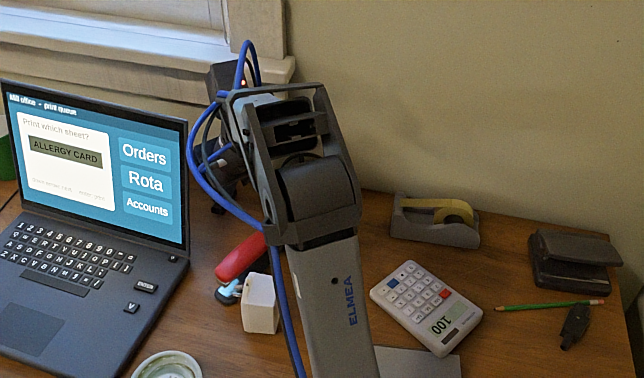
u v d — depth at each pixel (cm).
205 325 79.1
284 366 74.5
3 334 75.5
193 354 75.6
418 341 77.5
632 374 74.1
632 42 72.2
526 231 93.3
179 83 94.5
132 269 84.0
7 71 103.6
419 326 76.9
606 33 72.3
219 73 75.3
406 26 78.9
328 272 47.2
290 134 49.5
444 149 91.2
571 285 83.0
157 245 86.3
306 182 45.3
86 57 96.2
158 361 73.1
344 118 92.4
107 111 78.6
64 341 74.8
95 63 96.5
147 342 76.9
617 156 83.7
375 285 84.6
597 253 80.6
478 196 95.9
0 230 92.3
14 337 75.1
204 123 101.5
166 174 79.9
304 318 49.3
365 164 97.8
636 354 97.2
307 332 49.5
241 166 80.3
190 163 52.7
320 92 48.6
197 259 88.1
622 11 70.0
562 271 85.0
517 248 90.5
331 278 47.5
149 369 72.4
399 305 79.6
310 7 80.9
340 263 47.4
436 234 89.3
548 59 76.6
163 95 97.2
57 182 87.5
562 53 75.6
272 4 80.0
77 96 79.4
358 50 83.4
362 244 90.8
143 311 78.5
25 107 83.2
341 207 45.9
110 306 79.0
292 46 86.0
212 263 87.5
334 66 86.4
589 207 91.2
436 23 77.5
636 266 96.9
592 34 72.9
